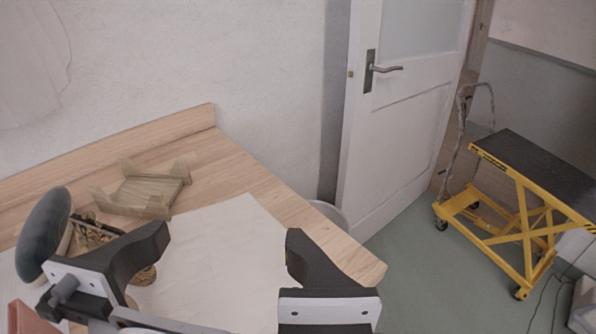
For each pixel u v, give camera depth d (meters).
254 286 0.353
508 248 1.395
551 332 0.916
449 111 1.516
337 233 0.434
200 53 0.643
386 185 1.371
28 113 0.397
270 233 0.434
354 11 0.718
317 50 0.883
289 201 0.498
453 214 1.528
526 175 0.979
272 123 0.908
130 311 0.088
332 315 0.102
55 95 0.455
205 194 0.512
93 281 0.102
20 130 0.427
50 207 0.364
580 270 1.077
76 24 0.423
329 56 0.929
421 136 1.404
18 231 0.394
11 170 0.439
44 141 0.473
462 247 1.442
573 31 1.495
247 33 0.699
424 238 1.523
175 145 0.666
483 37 4.626
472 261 1.351
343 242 0.419
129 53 0.529
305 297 0.104
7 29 0.305
